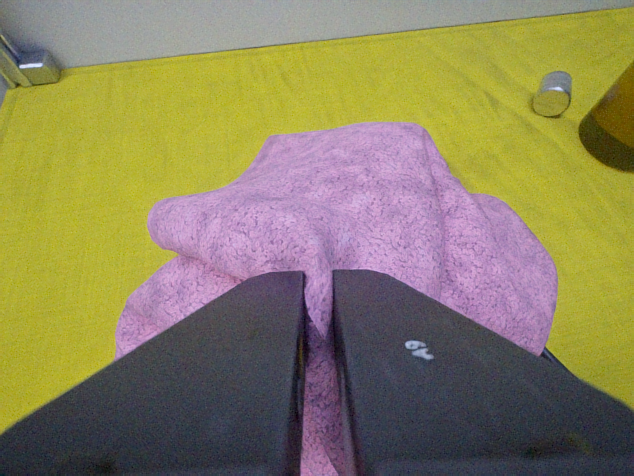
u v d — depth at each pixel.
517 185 0.242
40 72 0.276
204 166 0.247
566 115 0.276
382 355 0.054
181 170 0.245
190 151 0.253
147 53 0.298
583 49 0.317
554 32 0.329
